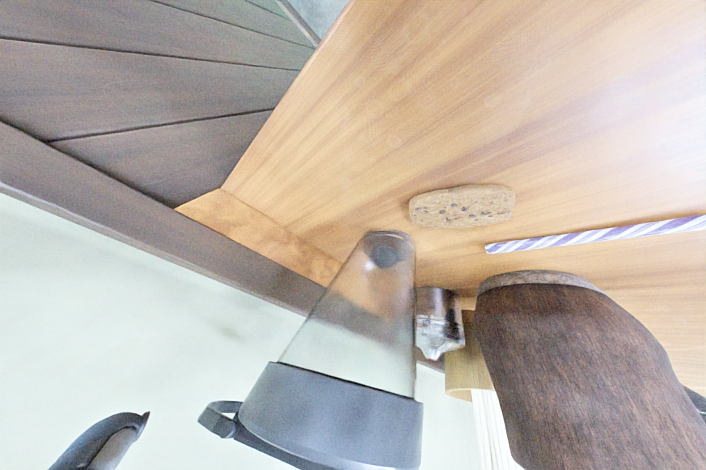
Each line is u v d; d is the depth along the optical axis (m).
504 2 0.081
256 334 0.191
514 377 0.151
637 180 0.122
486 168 0.136
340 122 0.133
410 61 0.101
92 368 0.124
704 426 0.114
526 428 0.132
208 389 0.154
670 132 0.101
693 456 0.101
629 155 0.113
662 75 0.087
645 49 0.083
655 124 0.100
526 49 0.090
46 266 0.129
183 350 0.154
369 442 0.076
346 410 0.081
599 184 0.129
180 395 0.143
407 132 0.129
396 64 0.103
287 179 0.184
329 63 0.109
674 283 0.182
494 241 0.190
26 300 0.119
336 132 0.139
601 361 0.132
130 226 0.151
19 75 0.159
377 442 0.077
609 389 0.122
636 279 0.189
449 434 0.304
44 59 0.174
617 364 0.129
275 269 0.214
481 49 0.093
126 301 0.145
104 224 0.142
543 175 0.132
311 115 0.133
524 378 0.145
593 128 0.107
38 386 0.110
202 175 0.222
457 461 0.291
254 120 0.316
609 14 0.078
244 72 0.353
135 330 0.142
